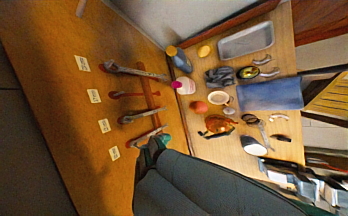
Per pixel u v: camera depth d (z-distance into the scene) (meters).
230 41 0.401
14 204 0.098
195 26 0.401
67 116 0.135
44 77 0.123
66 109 0.135
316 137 0.896
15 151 0.104
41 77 0.121
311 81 0.736
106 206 0.157
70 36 0.154
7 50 0.103
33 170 0.111
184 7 0.307
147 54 0.347
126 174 0.197
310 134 0.911
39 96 0.117
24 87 0.108
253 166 0.470
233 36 0.381
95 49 0.186
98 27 0.199
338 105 0.614
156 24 0.360
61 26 0.147
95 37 0.190
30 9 0.122
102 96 0.182
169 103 0.440
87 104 0.159
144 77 0.275
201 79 0.500
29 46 0.116
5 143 0.100
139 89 0.277
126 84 0.238
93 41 0.185
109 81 0.200
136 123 0.245
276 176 0.376
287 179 0.368
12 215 0.097
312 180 0.318
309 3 0.440
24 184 0.105
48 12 0.137
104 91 0.187
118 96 0.212
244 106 0.419
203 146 0.588
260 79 0.383
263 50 0.359
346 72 0.519
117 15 0.252
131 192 0.200
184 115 0.592
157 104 0.348
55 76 0.132
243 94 0.413
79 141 0.142
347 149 0.821
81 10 0.159
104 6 0.221
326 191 0.306
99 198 0.151
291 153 0.387
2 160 0.097
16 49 0.108
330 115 0.728
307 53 0.811
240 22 0.362
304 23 0.596
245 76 0.374
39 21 0.127
